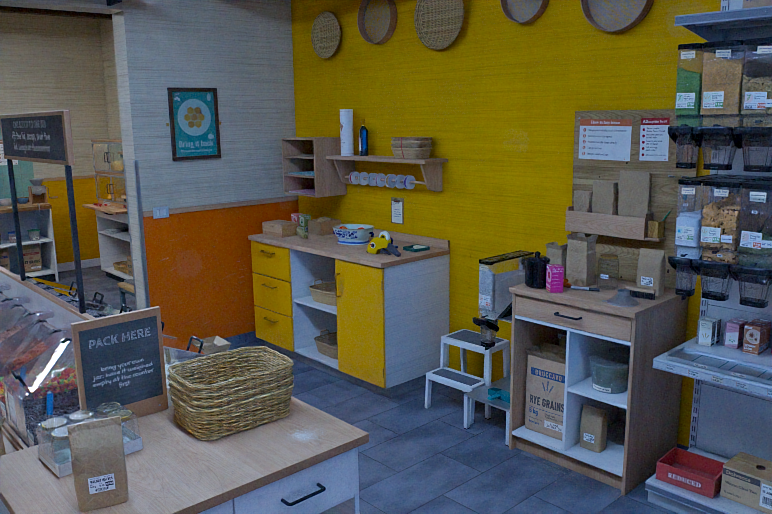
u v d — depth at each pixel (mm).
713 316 3290
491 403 3807
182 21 4893
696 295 3404
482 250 4384
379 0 4715
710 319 3186
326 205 5506
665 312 3265
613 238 3666
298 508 1904
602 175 3661
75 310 2449
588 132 3684
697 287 3394
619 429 3691
